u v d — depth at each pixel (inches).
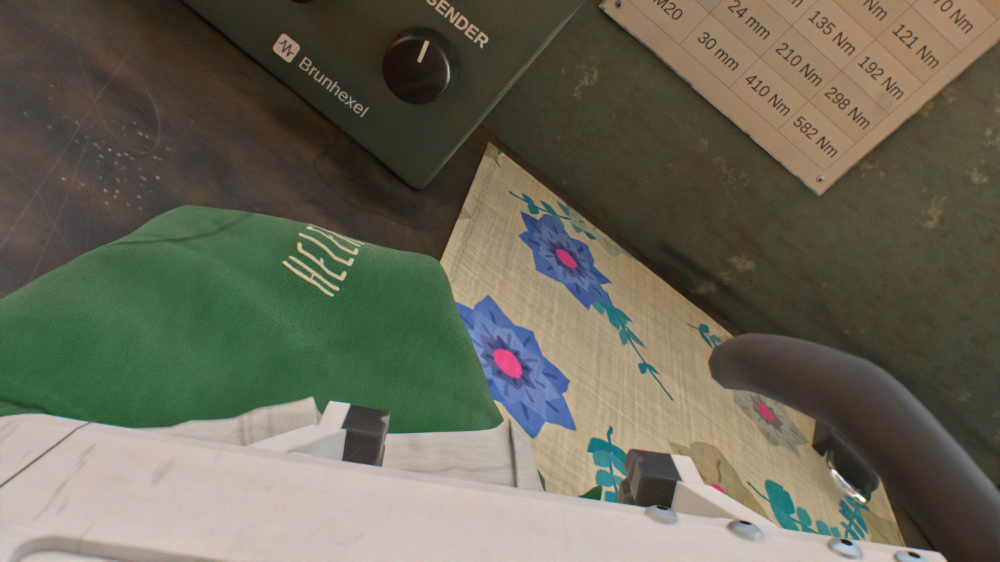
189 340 10.14
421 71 16.60
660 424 18.25
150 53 15.63
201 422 9.56
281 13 17.25
